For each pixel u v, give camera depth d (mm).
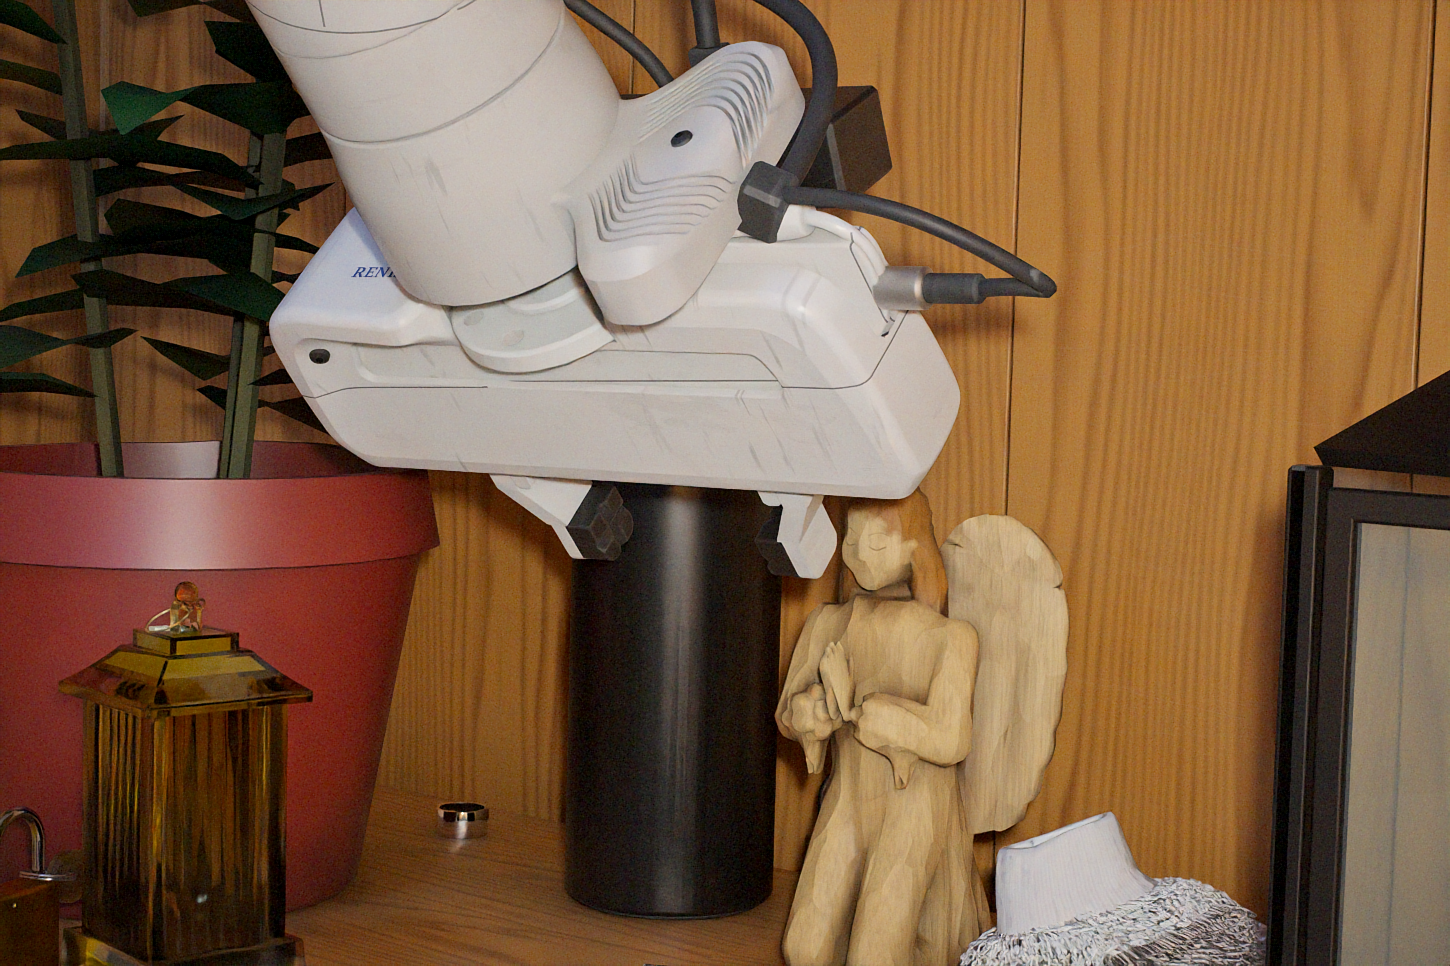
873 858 756
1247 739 852
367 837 969
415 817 1007
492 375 714
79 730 814
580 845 868
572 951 815
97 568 796
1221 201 849
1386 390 816
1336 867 546
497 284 648
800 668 773
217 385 1167
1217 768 860
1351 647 543
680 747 849
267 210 856
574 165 638
